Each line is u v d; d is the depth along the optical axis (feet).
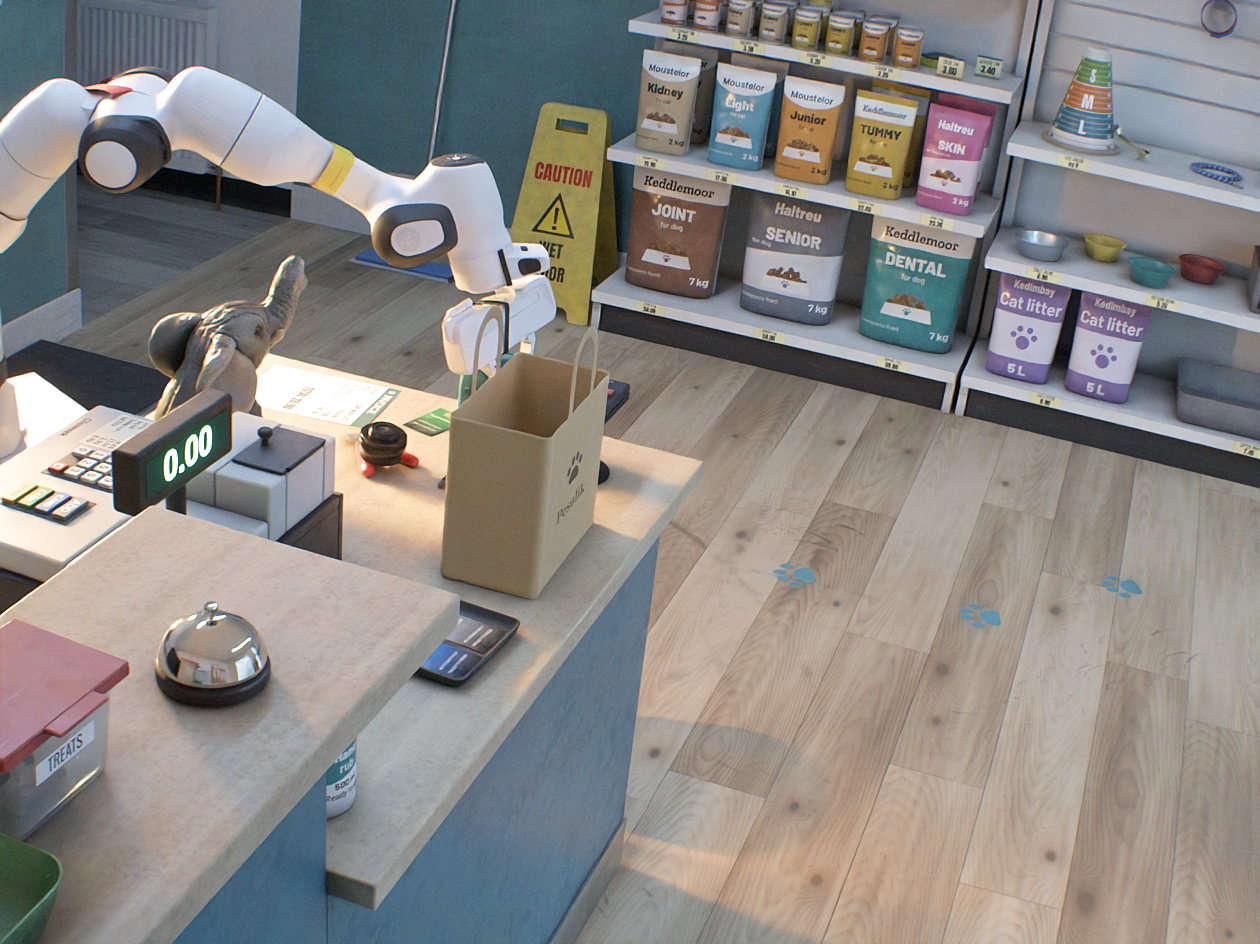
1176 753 10.314
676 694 10.334
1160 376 15.348
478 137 16.800
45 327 13.964
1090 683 10.991
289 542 5.898
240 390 6.792
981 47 14.684
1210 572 12.694
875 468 13.715
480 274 7.106
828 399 14.938
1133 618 11.880
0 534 5.443
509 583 6.337
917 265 14.842
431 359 14.722
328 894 4.847
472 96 16.637
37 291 13.748
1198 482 14.255
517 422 6.888
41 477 5.845
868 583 11.917
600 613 7.155
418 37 16.563
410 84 16.804
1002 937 8.540
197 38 16.979
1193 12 13.921
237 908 4.234
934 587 11.973
